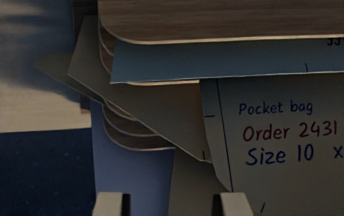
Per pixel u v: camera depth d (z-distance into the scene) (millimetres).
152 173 517
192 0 425
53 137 2212
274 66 423
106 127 514
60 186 2503
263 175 414
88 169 2419
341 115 437
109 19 409
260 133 426
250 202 405
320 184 414
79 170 2417
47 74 499
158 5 420
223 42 427
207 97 433
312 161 421
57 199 2589
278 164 418
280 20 419
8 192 2498
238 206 151
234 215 147
